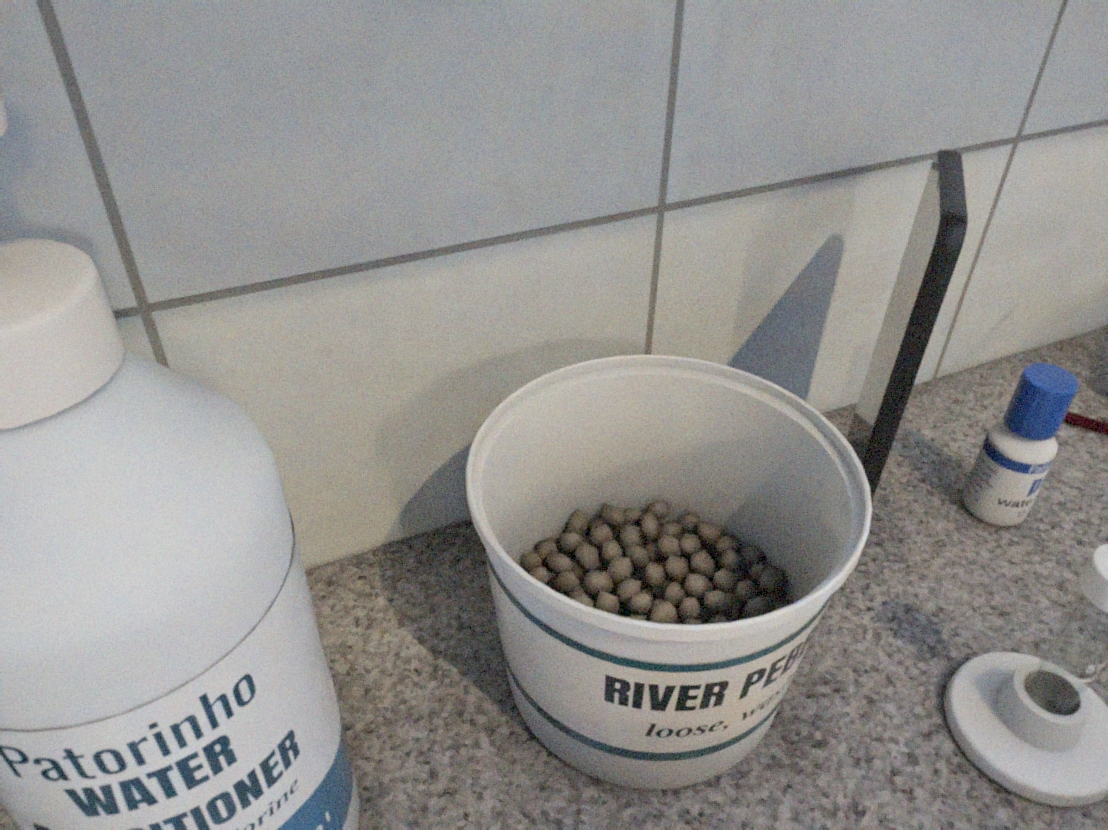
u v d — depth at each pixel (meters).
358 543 0.395
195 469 0.181
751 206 0.378
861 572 0.388
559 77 0.306
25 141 0.249
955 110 0.396
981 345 0.514
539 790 0.307
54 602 0.162
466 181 0.314
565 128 0.319
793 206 0.388
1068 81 0.416
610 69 0.313
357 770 0.312
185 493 0.177
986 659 0.342
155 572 0.170
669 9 0.309
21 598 0.160
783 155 0.369
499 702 0.334
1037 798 0.303
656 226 0.362
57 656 0.164
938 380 0.504
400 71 0.282
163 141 0.265
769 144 0.362
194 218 0.282
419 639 0.357
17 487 0.161
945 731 0.327
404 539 0.406
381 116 0.288
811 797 0.306
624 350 0.395
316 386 0.338
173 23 0.248
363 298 0.324
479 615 0.367
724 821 0.299
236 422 0.201
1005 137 0.420
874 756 0.318
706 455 0.349
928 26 0.362
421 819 0.298
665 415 0.344
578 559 0.342
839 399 0.486
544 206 0.334
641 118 0.330
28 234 0.264
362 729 0.325
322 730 0.242
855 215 0.408
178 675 0.182
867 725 0.328
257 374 0.324
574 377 0.330
